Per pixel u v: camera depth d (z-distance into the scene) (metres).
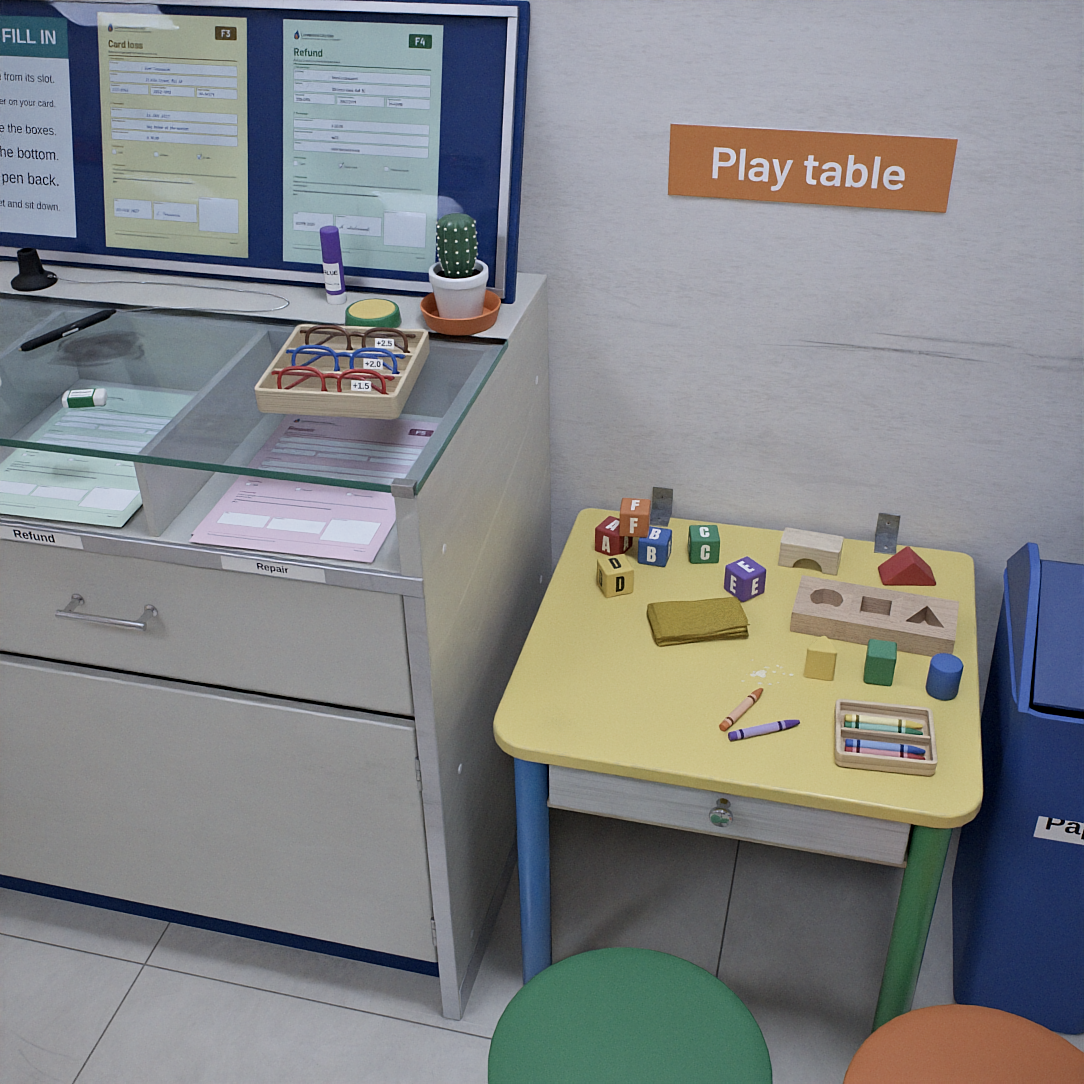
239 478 1.523
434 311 1.631
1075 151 1.495
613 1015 1.457
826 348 1.704
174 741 1.606
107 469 1.542
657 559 1.784
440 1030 1.766
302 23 1.620
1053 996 1.700
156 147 1.711
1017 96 1.478
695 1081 1.387
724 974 1.831
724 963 1.846
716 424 1.807
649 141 1.612
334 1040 1.757
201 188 1.711
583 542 1.844
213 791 1.640
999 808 1.551
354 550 1.394
